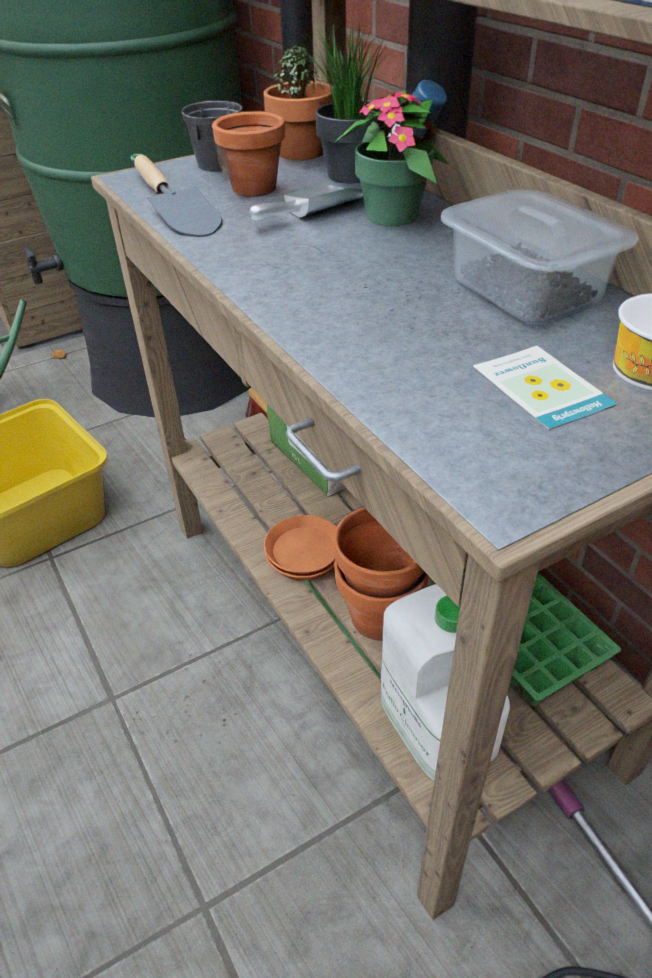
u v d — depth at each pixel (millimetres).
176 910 1202
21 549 1742
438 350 822
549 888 1209
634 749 1267
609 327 848
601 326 850
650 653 1428
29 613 1668
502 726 1033
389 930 1171
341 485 1542
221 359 2181
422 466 676
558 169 1192
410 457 686
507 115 1243
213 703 1483
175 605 1673
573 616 1232
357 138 1143
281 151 1300
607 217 889
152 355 1478
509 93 1222
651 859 1238
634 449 685
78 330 2624
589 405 735
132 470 2029
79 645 1599
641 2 706
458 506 636
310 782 1356
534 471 667
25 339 2518
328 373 794
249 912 1197
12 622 1650
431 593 1039
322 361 812
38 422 1953
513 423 720
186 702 1487
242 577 1729
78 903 1213
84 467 1904
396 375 787
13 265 2358
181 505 1751
